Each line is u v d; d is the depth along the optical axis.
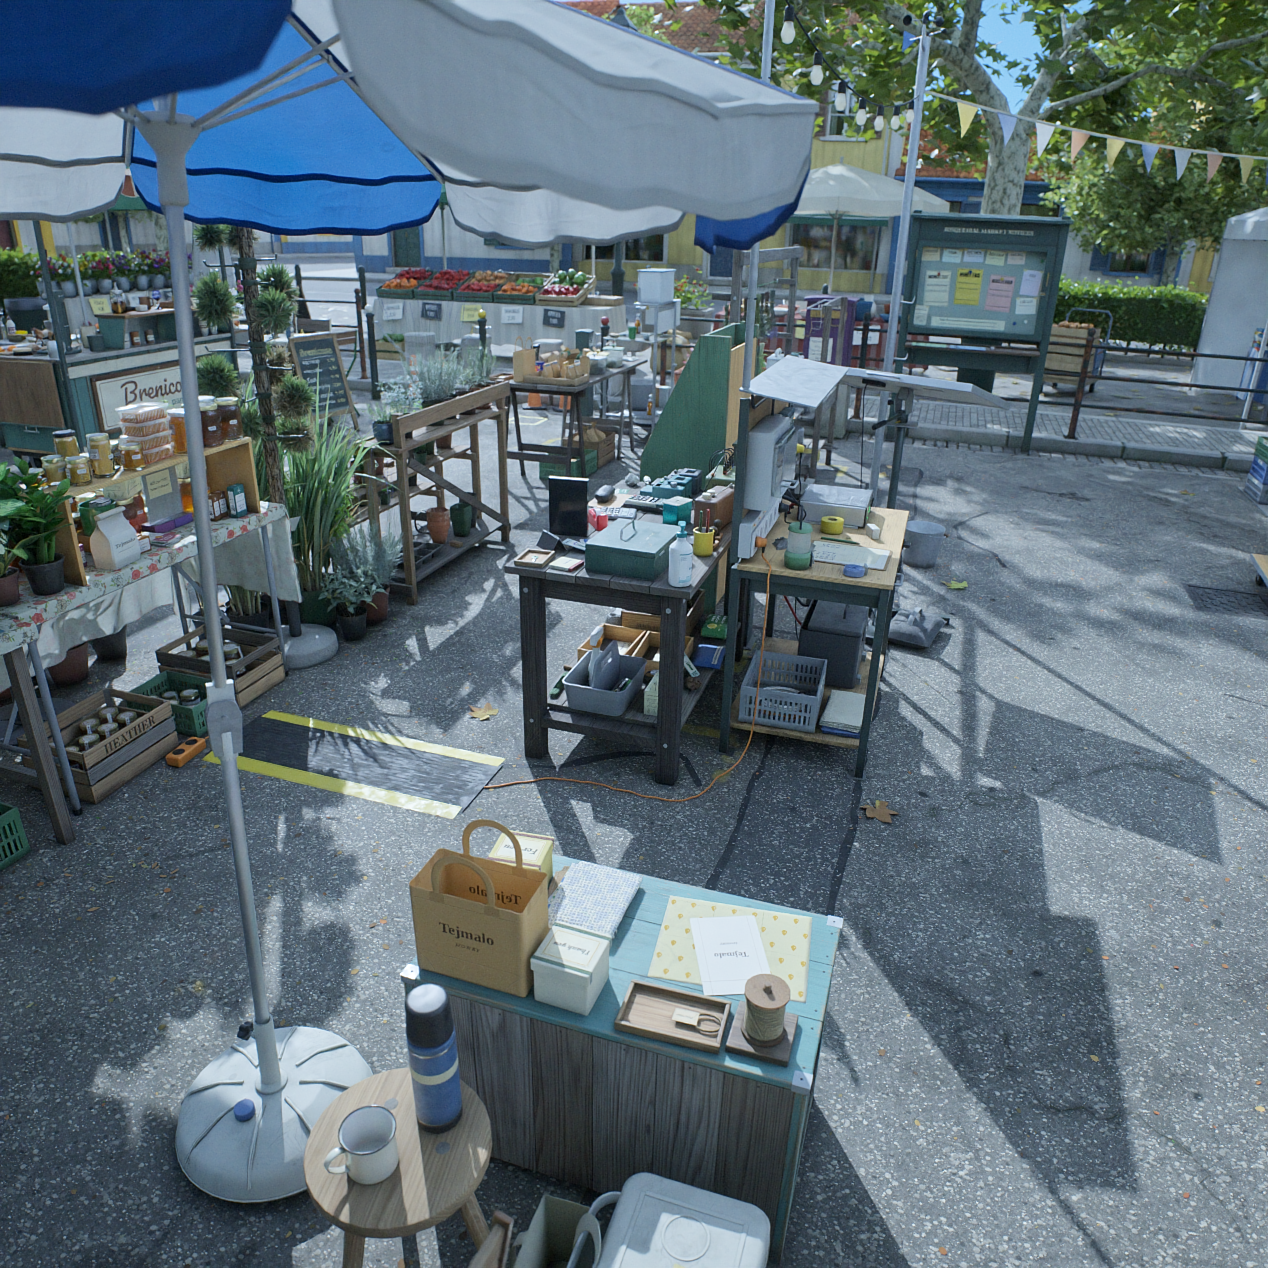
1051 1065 2.172
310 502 4.135
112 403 6.524
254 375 3.628
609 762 3.374
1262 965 2.477
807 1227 1.803
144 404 3.092
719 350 4.007
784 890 2.747
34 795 3.075
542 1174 1.897
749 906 1.940
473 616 4.564
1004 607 4.841
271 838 2.909
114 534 2.964
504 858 1.910
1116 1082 2.126
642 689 3.472
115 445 2.992
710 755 3.434
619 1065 1.646
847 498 3.613
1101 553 5.704
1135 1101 2.077
